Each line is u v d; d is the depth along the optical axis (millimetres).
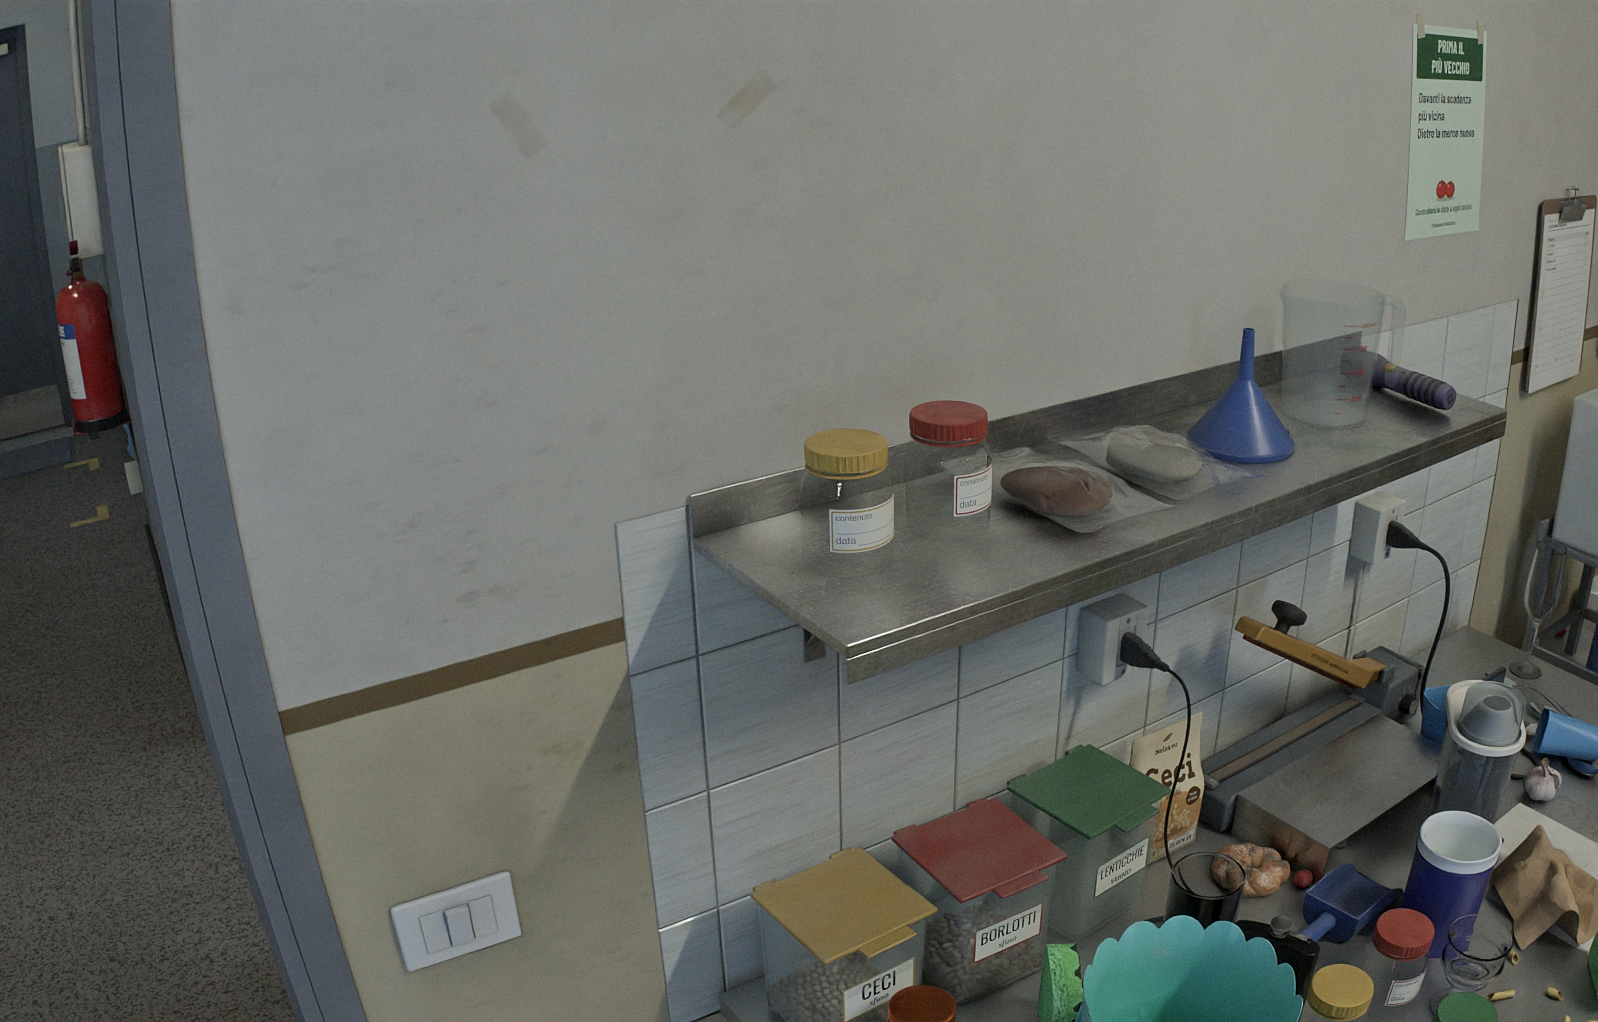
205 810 3123
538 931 1212
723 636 1218
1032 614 1070
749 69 1050
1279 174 1433
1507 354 1862
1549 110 1752
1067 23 1205
